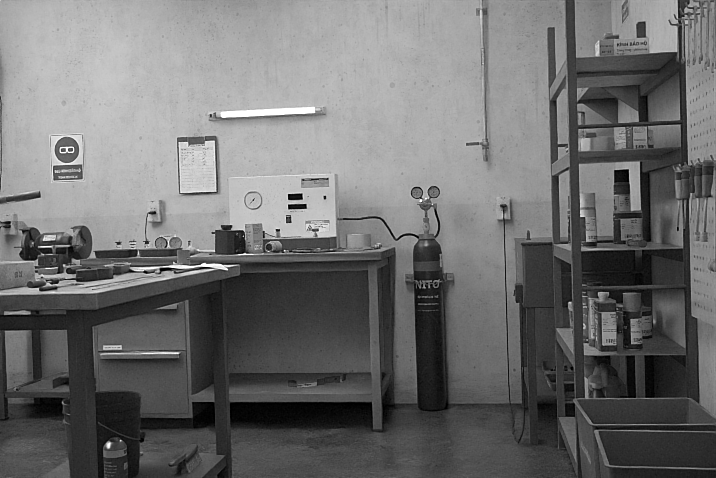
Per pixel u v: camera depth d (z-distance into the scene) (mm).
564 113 4405
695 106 2604
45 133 4823
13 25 4835
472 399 4512
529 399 3676
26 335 4872
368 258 3915
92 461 1972
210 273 2717
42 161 4830
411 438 3832
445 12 4481
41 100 4822
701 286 2594
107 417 2683
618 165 4273
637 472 1986
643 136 2951
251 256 3995
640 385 3839
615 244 3225
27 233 4621
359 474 3312
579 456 2841
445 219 4508
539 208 4436
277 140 4629
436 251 4348
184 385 4120
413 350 4551
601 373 3161
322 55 4581
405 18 4512
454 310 4514
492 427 3986
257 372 4679
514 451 3567
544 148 4425
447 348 4524
